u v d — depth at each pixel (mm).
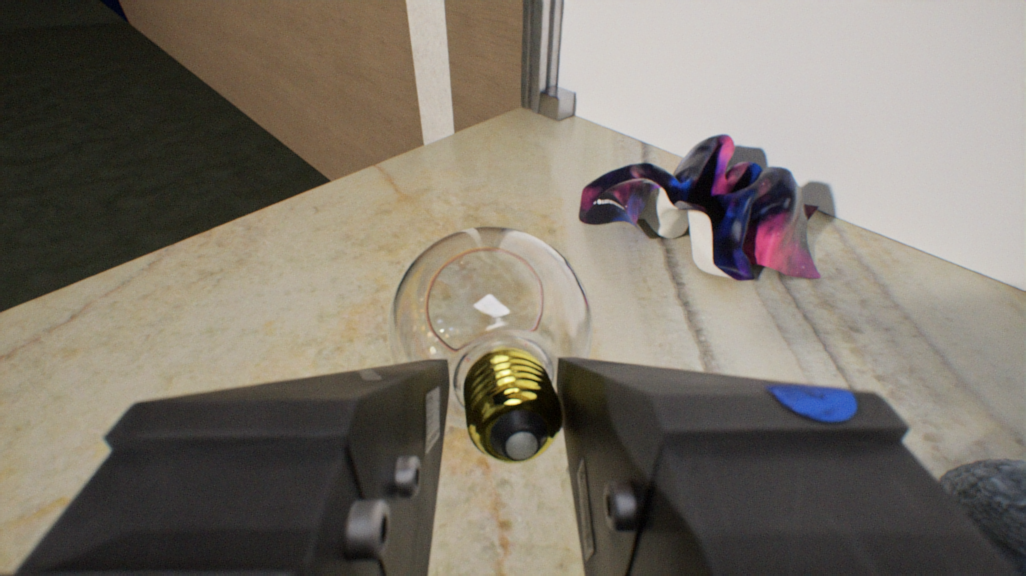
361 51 1411
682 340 412
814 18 471
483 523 303
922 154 459
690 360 396
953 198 458
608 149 668
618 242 514
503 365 130
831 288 458
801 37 487
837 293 452
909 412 358
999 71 397
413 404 86
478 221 545
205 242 522
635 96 658
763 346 406
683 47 578
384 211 562
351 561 52
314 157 2163
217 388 381
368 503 53
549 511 308
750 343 409
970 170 439
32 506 315
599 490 82
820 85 494
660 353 402
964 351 400
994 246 452
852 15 449
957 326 420
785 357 398
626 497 60
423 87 1259
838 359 395
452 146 680
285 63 1895
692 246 462
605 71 674
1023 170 414
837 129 501
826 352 401
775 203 459
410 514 82
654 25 592
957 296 448
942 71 422
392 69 1331
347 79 1562
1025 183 417
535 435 118
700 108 598
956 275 469
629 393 62
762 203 461
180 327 430
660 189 420
